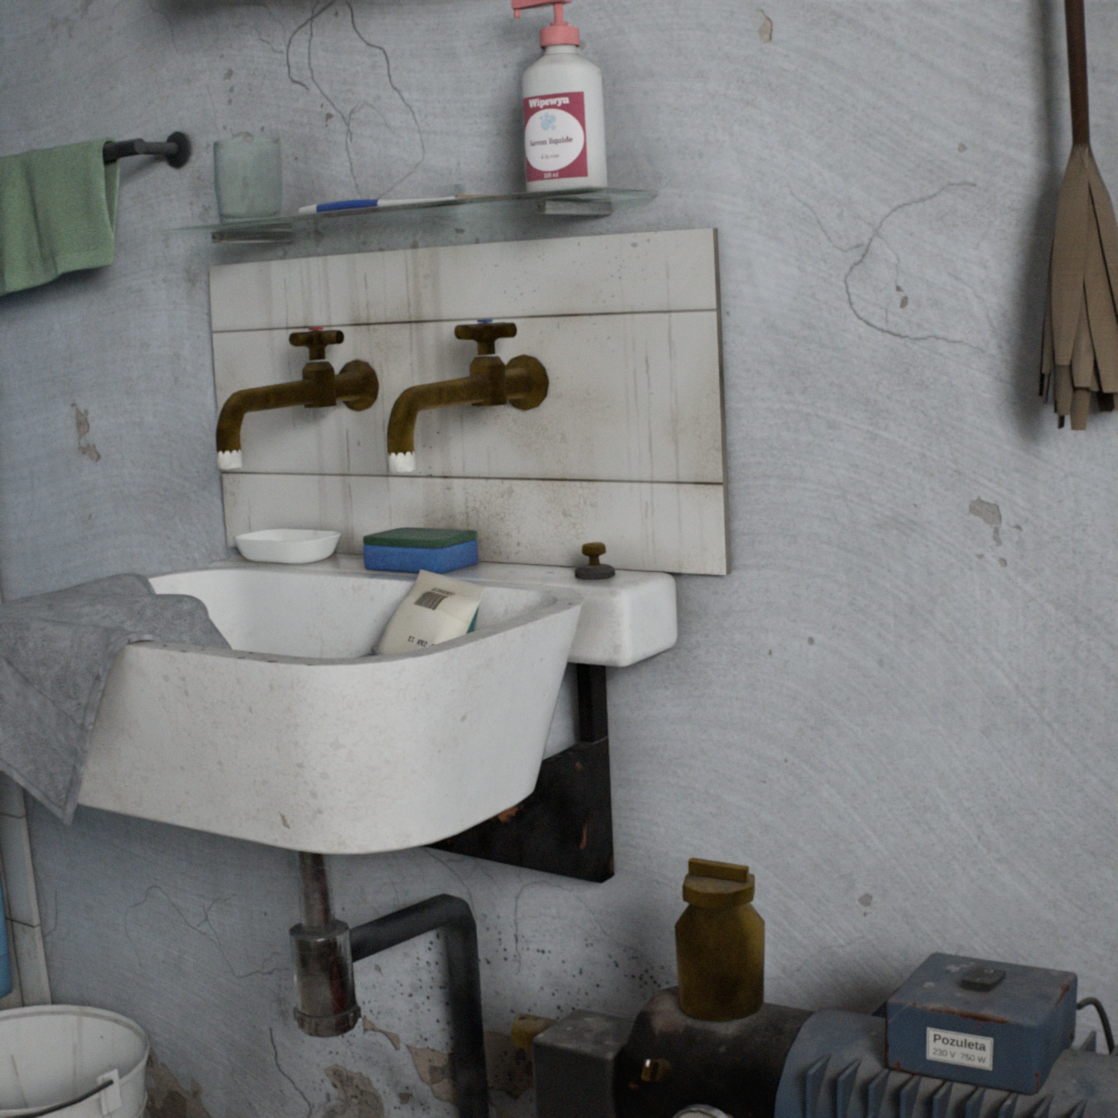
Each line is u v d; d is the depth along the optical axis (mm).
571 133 1380
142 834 1951
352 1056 1815
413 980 1744
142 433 1844
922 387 1339
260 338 1708
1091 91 1223
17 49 1873
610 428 1494
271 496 1732
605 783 1552
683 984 1288
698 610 1488
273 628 1589
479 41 1521
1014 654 1329
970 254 1298
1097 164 1230
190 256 1764
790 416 1409
